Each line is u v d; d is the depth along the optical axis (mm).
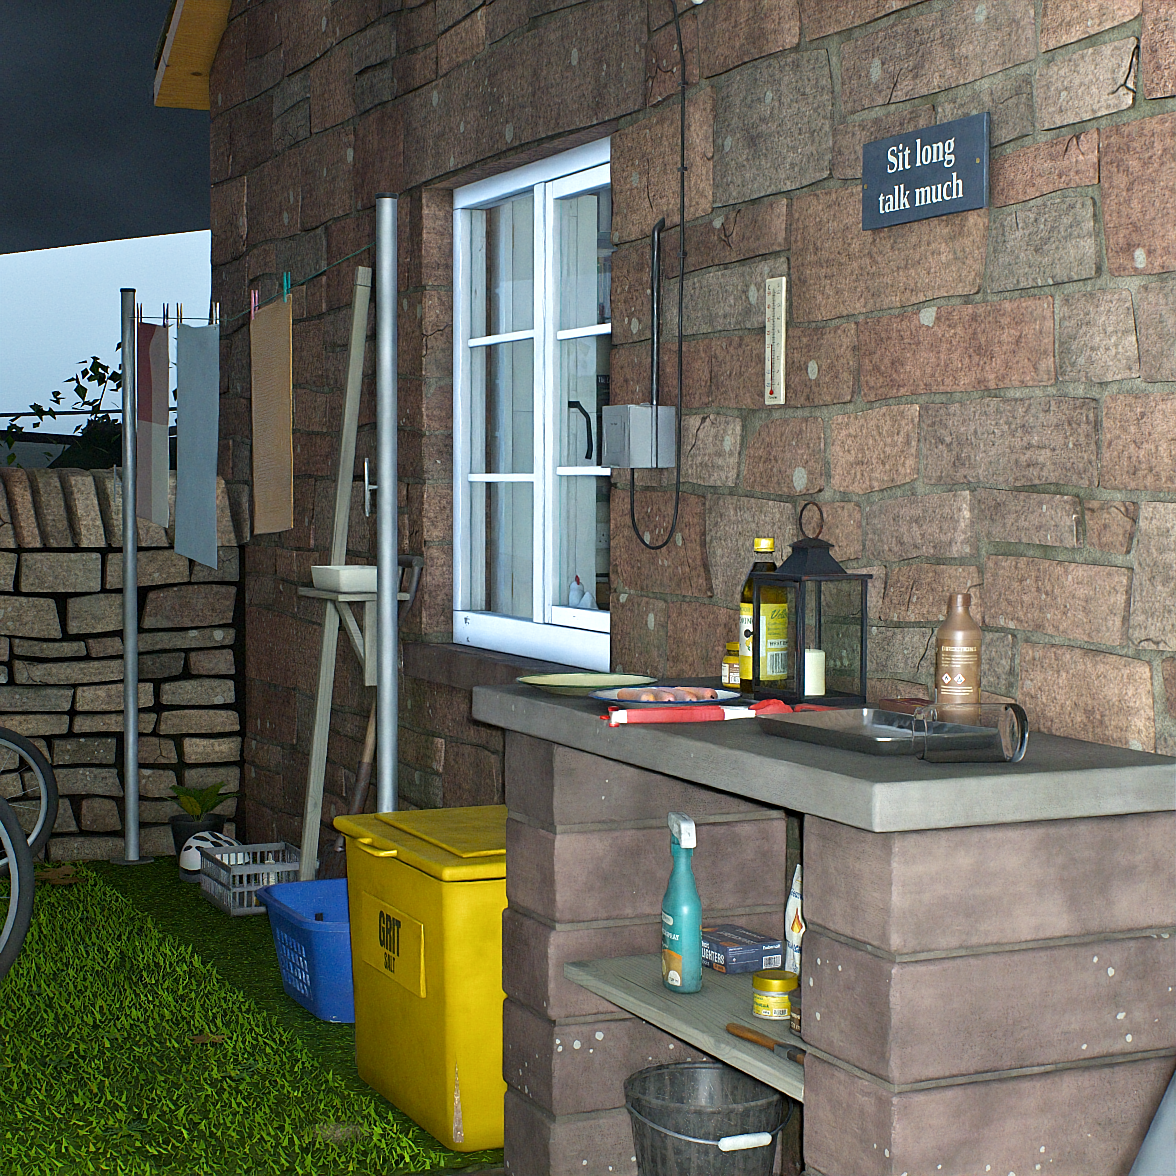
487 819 4222
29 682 6669
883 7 3393
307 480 6276
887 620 3440
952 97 3248
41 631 6677
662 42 4101
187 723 6871
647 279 4183
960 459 3229
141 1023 4744
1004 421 3129
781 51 3715
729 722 3131
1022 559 3093
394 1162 3784
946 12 3248
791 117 3667
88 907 5977
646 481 4204
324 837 6192
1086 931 2671
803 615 3327
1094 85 2919
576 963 3481
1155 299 2812
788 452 3701
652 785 3559
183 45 7052
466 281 5330
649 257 4176
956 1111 2598
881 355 3422
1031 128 3061
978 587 3195
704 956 3459
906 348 3362
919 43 3319
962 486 3242
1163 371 2794
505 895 3827
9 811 4747
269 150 6595
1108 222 2895
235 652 6977
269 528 5271
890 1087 2585
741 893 3634
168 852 6861
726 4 3888
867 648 3469
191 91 7255
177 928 5748
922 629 3332
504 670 4813
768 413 3782
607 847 3523
